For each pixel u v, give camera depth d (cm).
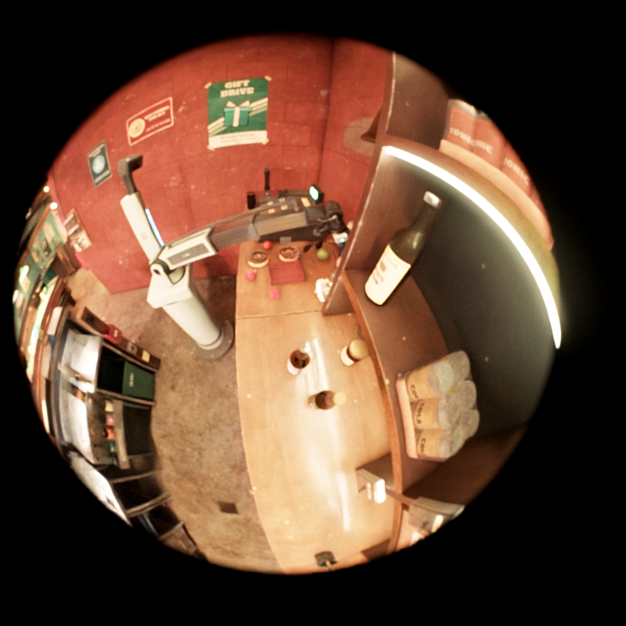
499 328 15.5
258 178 111.7
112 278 152.9
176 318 96.1
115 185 69.2
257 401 48.8
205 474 79.0
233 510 58.0
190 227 135.9
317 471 34.9
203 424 107.7
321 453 39.0
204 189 109.3
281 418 46.0
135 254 139.2
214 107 52.2
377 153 19.9
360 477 25.6
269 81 40.2
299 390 51.6
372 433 41.9
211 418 112.0
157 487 52.2
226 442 101.3
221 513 52.3
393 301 40.4
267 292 73.7
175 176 91.1
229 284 192.7
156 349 140.7
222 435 104.5
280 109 63.5
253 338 61.5
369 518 17.3
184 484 66.2
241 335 61.9
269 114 66.5
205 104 47.5
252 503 66.1
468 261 24.3
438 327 36.0
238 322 64.9
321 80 39.2
